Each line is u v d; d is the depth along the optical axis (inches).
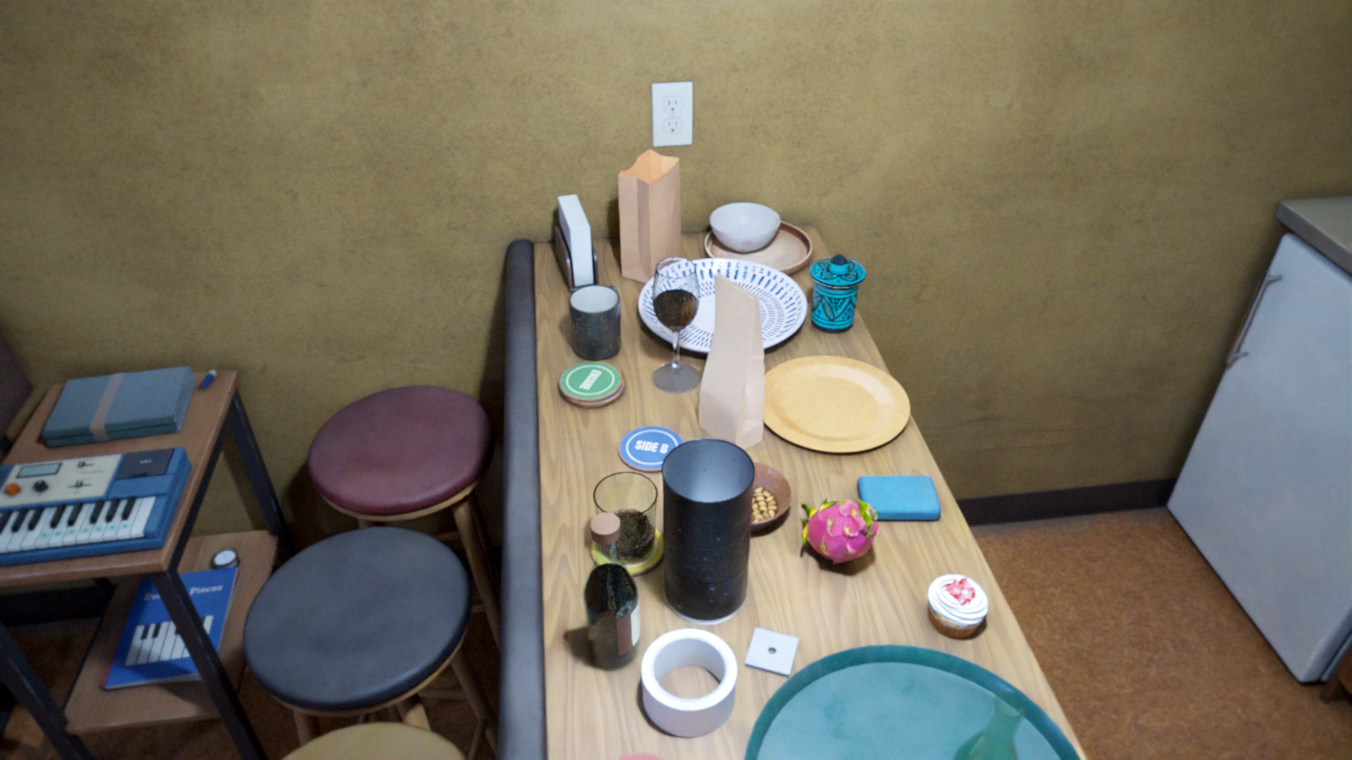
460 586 58.82
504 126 66.04
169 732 79.48
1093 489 96.99
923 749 38.55
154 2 58.39
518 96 64.90
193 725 79.99
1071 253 79.00
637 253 66.37
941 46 66.75
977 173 73.25
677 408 56.07
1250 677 83.46
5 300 68.91
